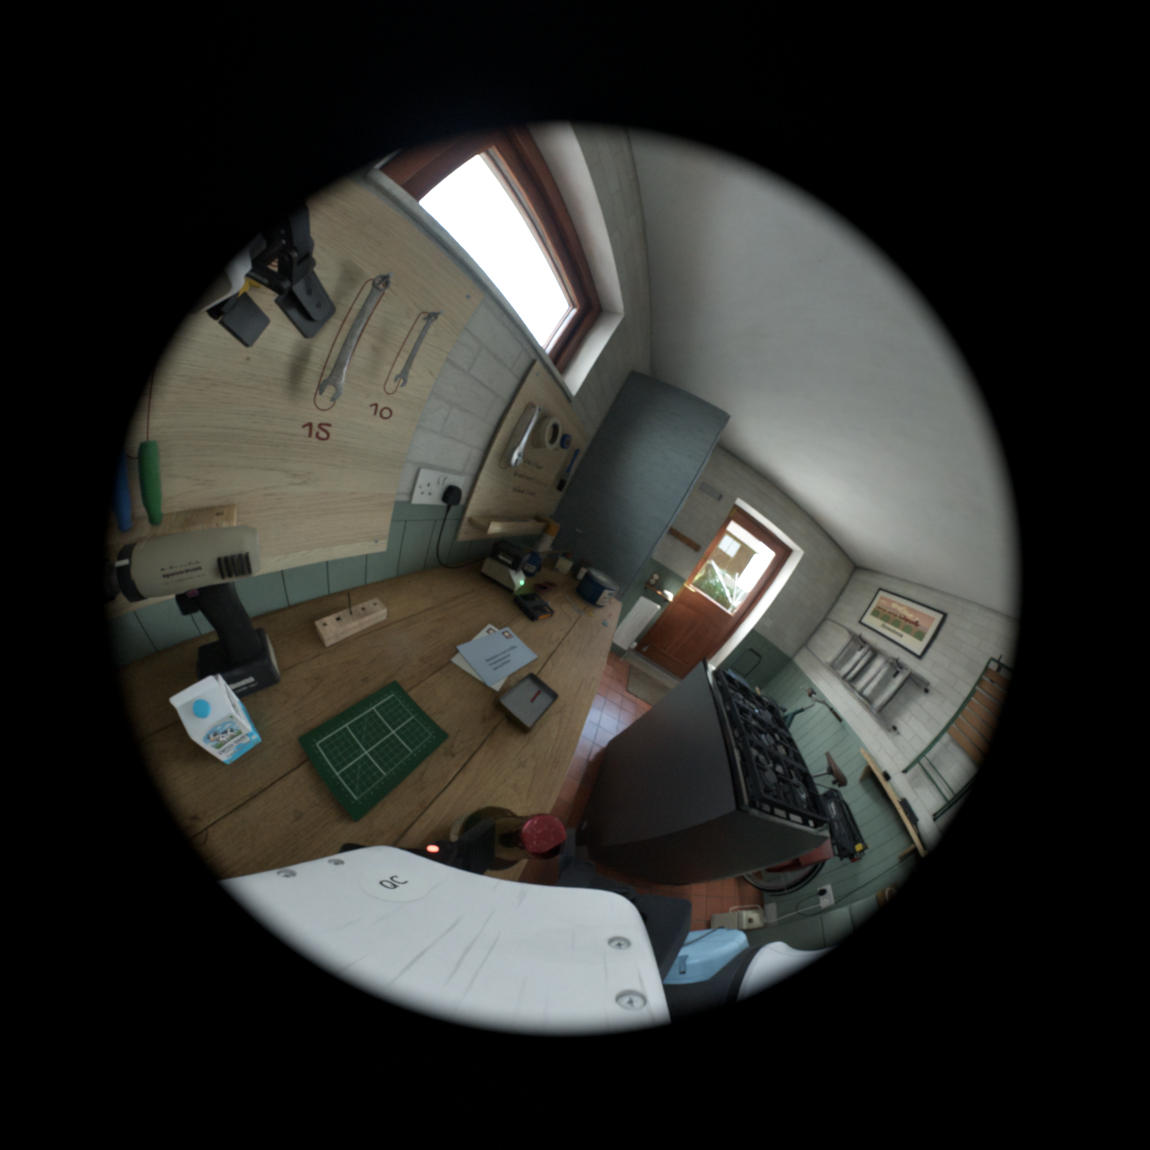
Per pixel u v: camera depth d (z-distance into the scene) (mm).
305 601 278
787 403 631
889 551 639
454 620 488
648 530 1092
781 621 1638
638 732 1032
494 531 648
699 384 978
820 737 845
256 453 107
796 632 1582
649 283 433
